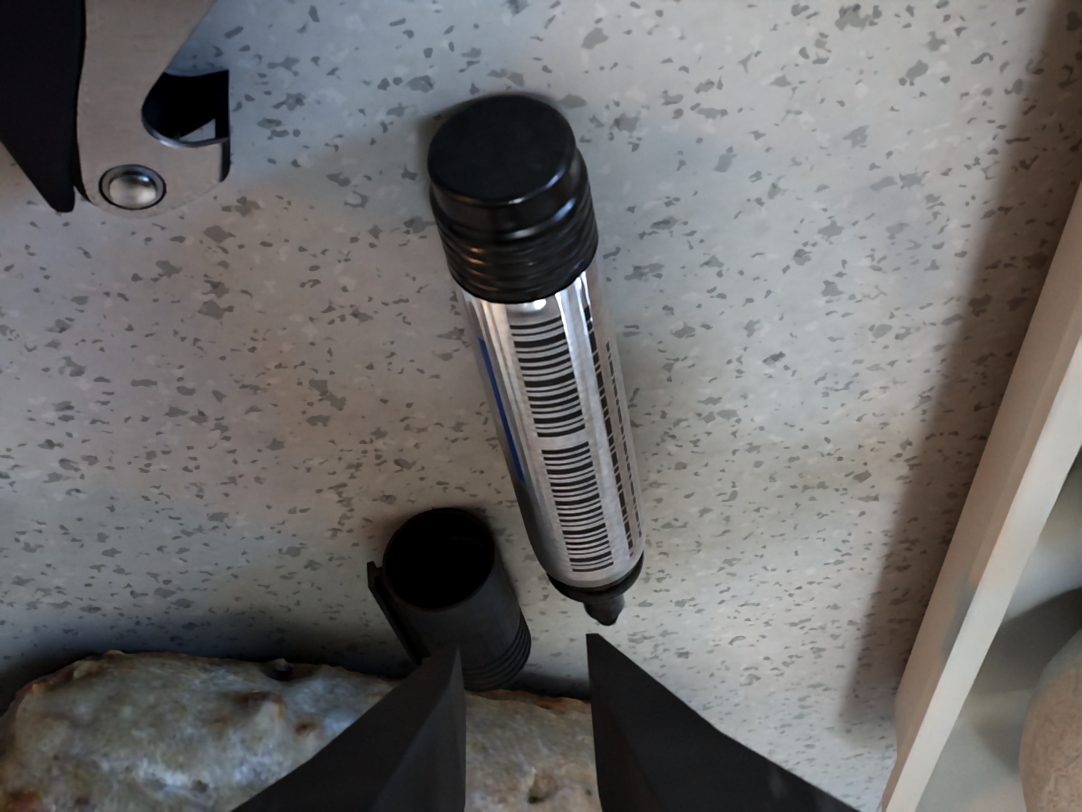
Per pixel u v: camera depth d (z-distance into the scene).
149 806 0.255
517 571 0.278
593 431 0.210
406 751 0.157
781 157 0.196
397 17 0.171
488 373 0.202
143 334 0.212
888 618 0.310
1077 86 0.191
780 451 0.254
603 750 0.174
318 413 0.231
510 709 0.296
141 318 0.209
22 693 0.266
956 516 0.278
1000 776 0.338
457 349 0.222
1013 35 0.183
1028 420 0.221
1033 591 0.300
